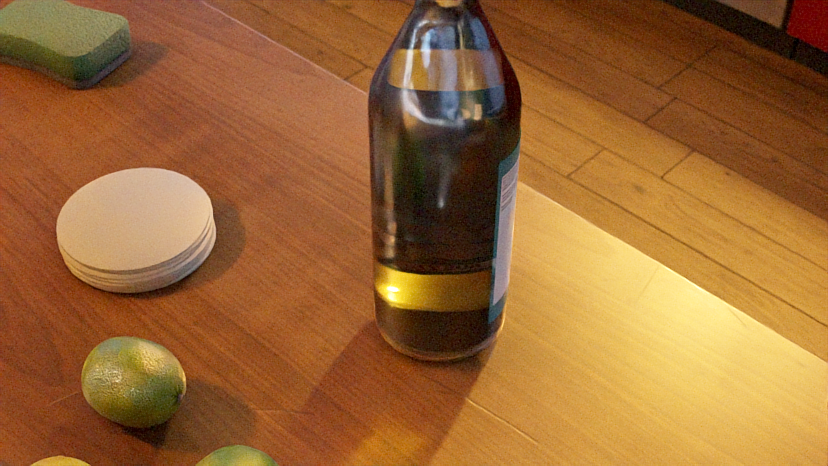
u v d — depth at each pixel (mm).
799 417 609
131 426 585
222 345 647
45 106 814
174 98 820
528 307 670
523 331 656
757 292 1794
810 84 2220
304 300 673
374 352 644
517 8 2406
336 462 588
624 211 1934
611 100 2167
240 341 649
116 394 572
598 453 593
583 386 626
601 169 2015
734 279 1816
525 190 747
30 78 840
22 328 654
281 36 2322
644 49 2298
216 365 636
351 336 653
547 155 2043
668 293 679
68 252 673
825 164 2034
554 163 2027
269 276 688
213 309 667
